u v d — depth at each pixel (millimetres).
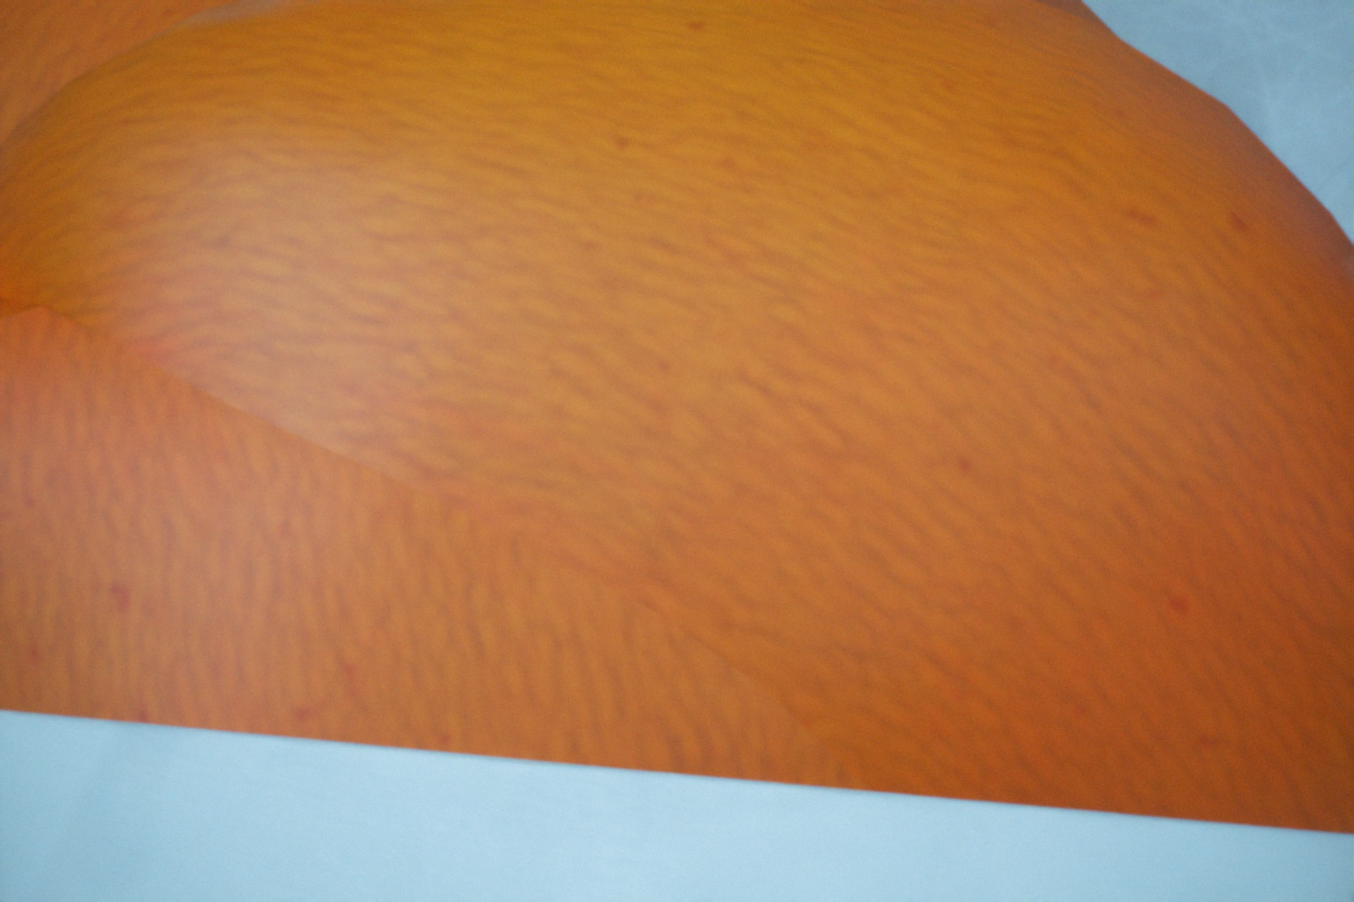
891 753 106
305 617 105
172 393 108
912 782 107
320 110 110
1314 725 109
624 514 106
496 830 60
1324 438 112
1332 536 111
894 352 107
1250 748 109
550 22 113
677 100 111
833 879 60
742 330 107
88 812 59
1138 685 108
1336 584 110
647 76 111
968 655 107
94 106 113
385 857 59
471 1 114
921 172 110
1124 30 327
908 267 108
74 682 105
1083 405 107
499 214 108
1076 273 109
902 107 112
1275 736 109
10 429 108
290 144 109
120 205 110
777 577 106
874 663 106
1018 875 61
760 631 106
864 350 107
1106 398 108
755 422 106
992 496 106
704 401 107
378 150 109
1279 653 109
